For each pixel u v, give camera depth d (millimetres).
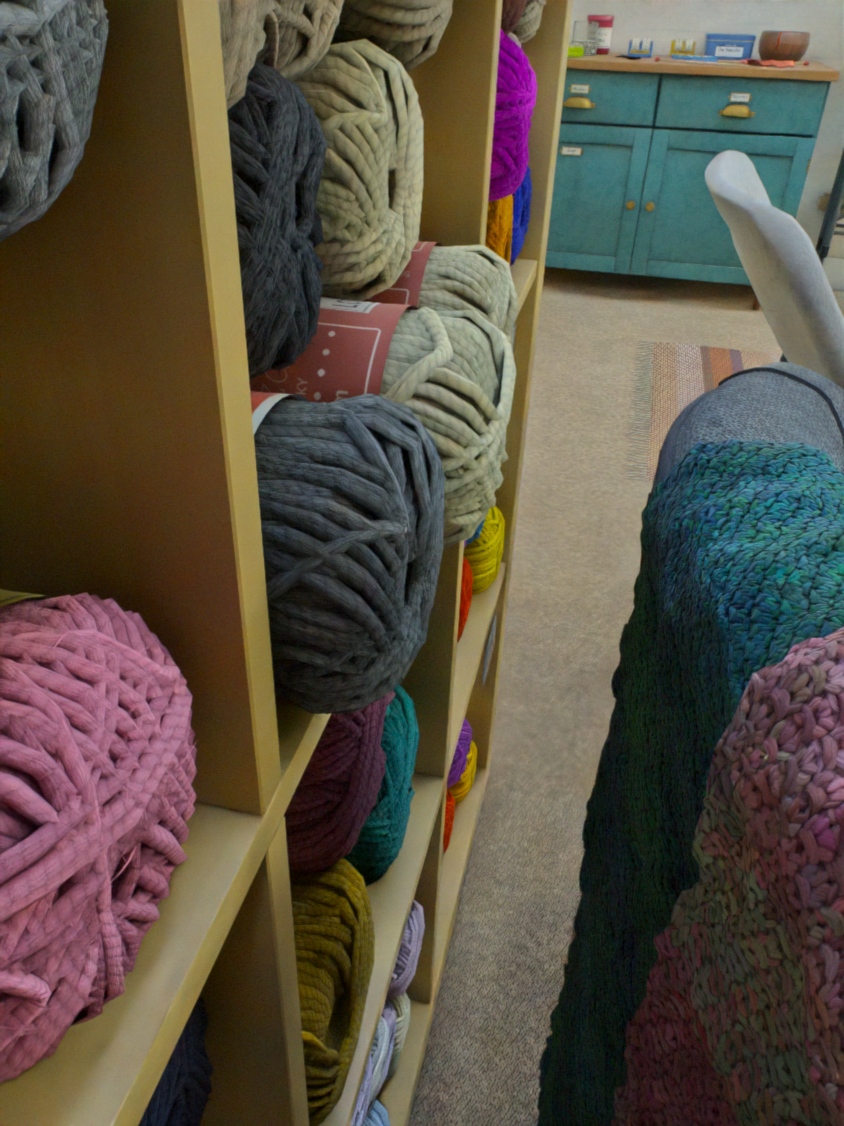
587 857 441
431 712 714
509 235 684
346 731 452
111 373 198
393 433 276
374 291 406
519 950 1058
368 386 341
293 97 282
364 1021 575
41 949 172
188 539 219
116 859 191
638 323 3083
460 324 362
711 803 244
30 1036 178
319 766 446
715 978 244
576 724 1386
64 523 226
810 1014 197
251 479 219
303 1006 452
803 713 210
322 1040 471
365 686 275
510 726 1378
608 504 1986
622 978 361
